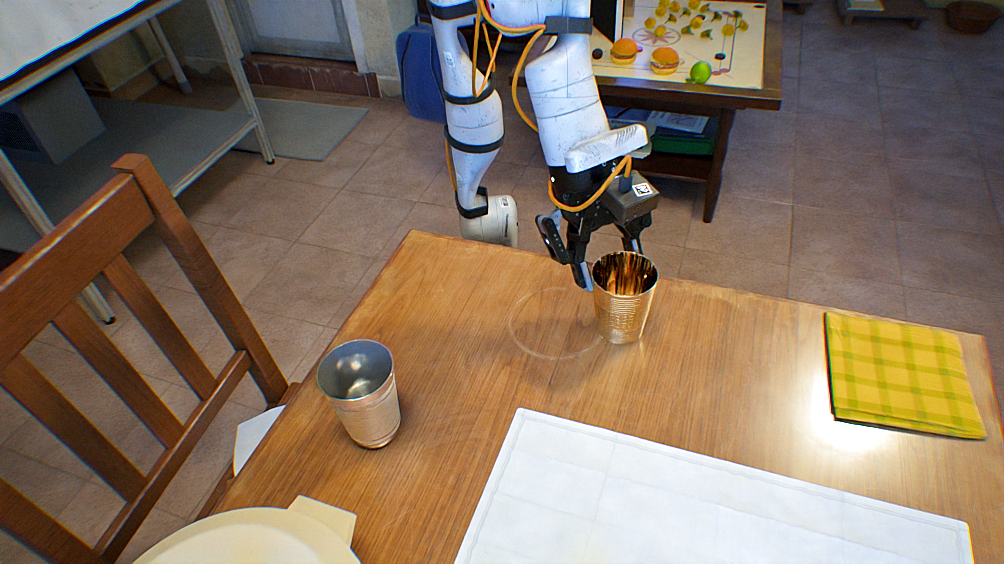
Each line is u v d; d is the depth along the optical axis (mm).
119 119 2406
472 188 1107
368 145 2563
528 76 655
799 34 3034
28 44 1520
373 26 2620
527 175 2333
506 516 615
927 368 698
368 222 2196
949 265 1855
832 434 655
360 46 2690
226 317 983
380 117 2721
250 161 2539
